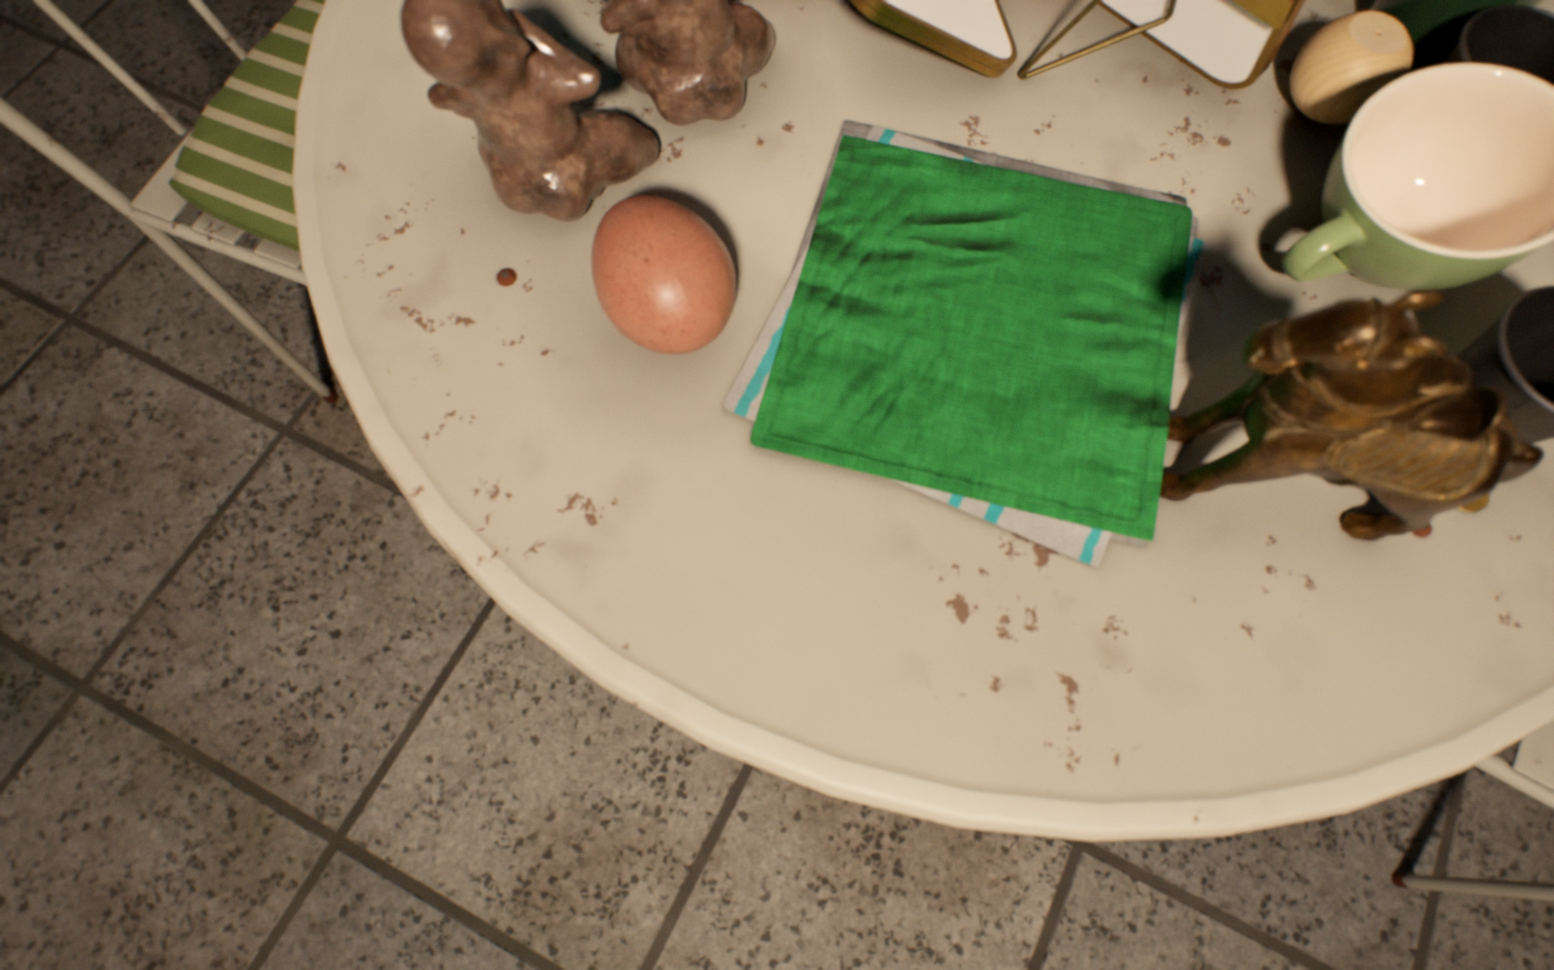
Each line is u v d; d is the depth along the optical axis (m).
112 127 1.298
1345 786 0.304
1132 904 0.939
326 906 0.928
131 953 0.910
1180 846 0.961
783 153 0.404
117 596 1.044
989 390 0.356
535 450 0.348
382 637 1.031
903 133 0.406
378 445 0.346
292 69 0.721
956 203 0.389
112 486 1.095
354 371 0.357
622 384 0.359
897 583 0.331
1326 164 0.405
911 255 0.379
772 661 0.319
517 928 0.923
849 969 0.913
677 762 0.985
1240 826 0.300
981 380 0.357
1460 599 0.331
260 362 1.160
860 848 0.955
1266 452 0.287
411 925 0.922
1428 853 0.962
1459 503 0.287
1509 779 0.578
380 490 1.096
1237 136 0.411
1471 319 0.376
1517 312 0.328
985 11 0.417
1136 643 0.324
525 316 0.370
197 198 0.695
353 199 0.391
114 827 0.953
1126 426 0.350
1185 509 0.343
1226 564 0.335
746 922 0.928
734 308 0.373
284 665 1.018
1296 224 0.393
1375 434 0.263
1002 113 0.414
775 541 0.336
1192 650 0.323
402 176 0.396
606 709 1.005
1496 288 0.382
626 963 0.913
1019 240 0.382
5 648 1.021
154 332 1.175
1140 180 0.401
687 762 0.985
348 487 1.097
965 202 0.389
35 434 1.119
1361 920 0.937
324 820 0.959
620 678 0.314
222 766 0.979
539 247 0.383
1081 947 0.923
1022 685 0.317
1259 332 0.258
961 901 0.938
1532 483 0.349
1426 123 0.360
